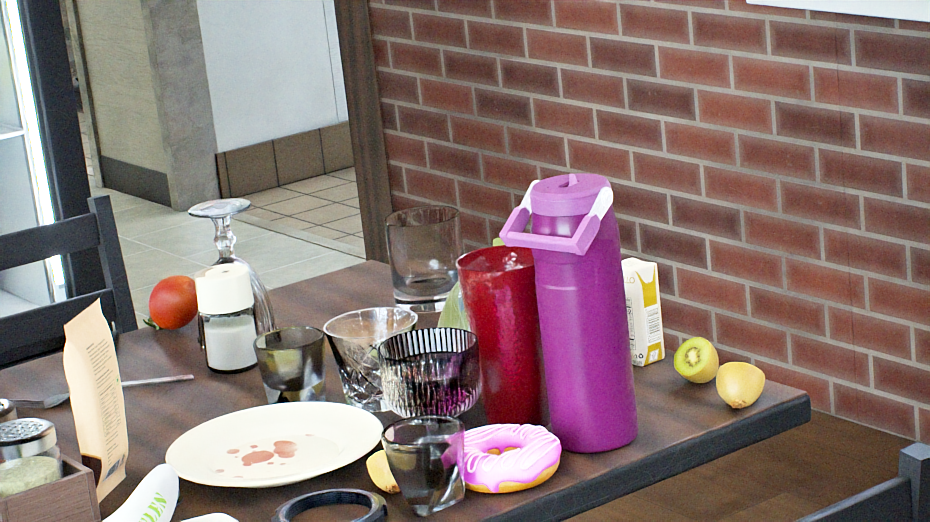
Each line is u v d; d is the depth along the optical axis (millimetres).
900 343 3827
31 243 2721
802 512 3615
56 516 1883
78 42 6279
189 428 2134
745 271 4119
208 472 1972
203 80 5997
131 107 6136
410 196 5024
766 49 3917
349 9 5019
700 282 4238
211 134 6041
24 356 3775
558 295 1916
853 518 1645
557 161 4521
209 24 5982
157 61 5904
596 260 1904
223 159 6066
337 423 2059
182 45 5941
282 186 6189
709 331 4254
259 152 6131
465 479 1888
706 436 1981
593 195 1894
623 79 4273
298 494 1938
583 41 4347
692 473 3826
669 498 3730
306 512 1895
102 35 6170
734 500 3692
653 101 4215
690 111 4132
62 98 3735
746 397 2014
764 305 4099
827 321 3968
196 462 1999
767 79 3934
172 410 2191
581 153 4446
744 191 4063
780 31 3875
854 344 3925
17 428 1901
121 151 6263
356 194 6010
